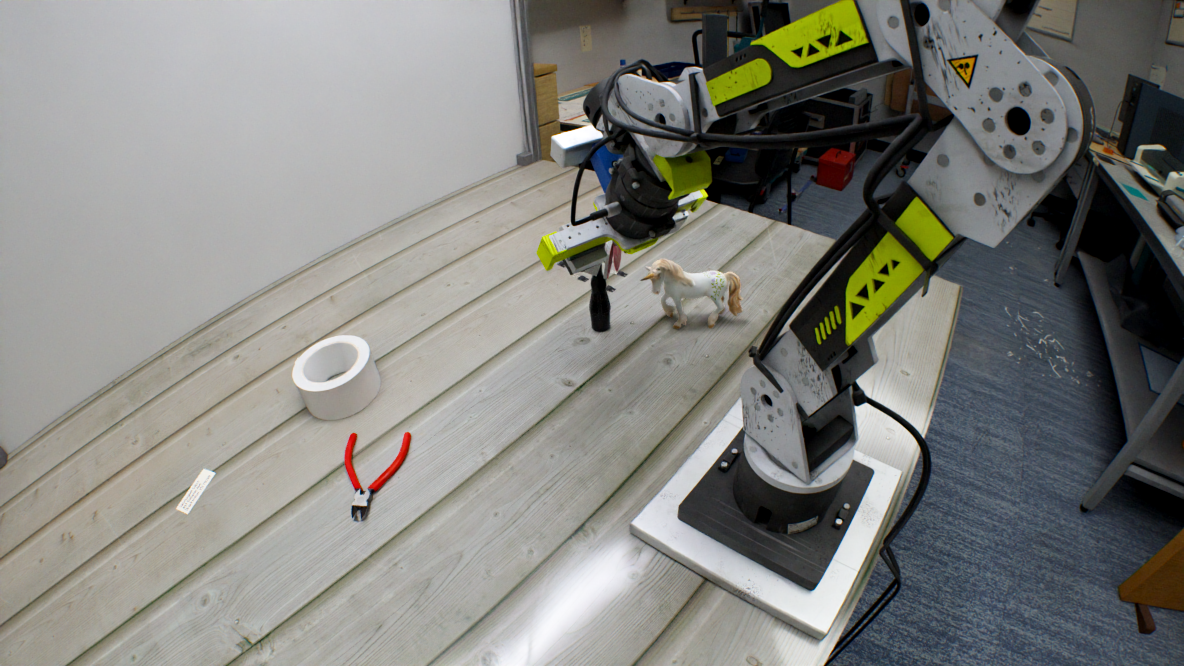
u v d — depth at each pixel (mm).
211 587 386
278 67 726
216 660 324
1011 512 1113
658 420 565
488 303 767
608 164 492
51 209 494
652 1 2257
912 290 289
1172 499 955
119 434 552
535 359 660
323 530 455
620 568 423
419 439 557
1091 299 1899
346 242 977
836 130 227
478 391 617
